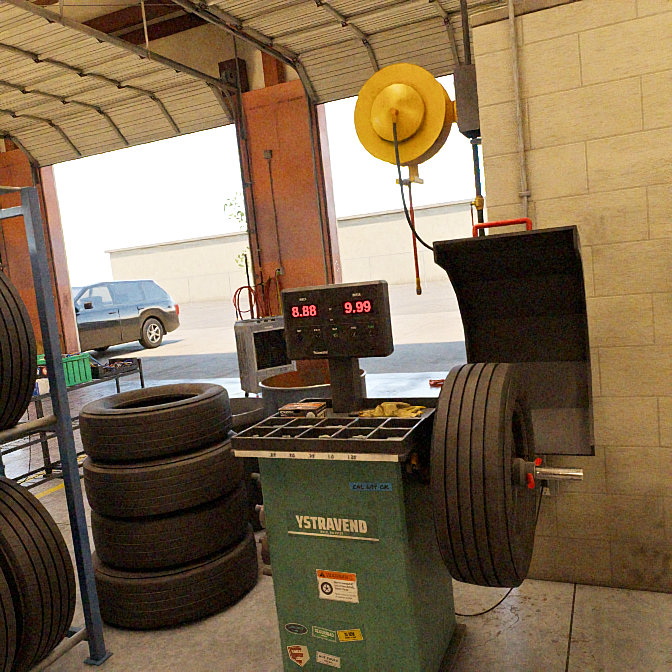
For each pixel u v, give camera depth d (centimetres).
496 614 250.0
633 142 236.0
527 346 252.2
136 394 310.7
